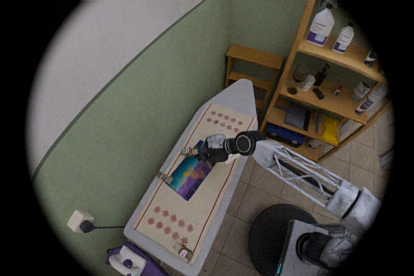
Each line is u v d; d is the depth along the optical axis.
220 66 1.287
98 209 0.585
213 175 0.774
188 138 0.880
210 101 1.004
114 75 0.461
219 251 1.320
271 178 1.612
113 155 0.575
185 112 1.006
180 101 0.897
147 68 0.577
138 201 0.859
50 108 0.323
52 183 0.378
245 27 1.132
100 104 0.453
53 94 0.320
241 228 1.404
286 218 1.158
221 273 1.233
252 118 0.925
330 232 0.897
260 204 1.496
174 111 0.876
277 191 1.546
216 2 0.835
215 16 0.891
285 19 0.966
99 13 0.341
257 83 1.370
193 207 0.707
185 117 1.032
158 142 0.840
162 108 0.762
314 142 1.527
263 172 1.647
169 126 0.886
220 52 1.175
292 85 1.150
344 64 0.756
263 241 1.092
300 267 0.712
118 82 0.484
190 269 0.588
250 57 1.212
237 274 1.222
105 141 0.519
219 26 0.991
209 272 1.240
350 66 0.746
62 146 0.382
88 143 0.459
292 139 1.559
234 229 1.403
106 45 0.399
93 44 0.365
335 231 0.834
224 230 1.403
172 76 0.741
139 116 0.635
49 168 0.361
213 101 1.003
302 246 0.762
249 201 1.516
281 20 0.983
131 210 0.821
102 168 0.544
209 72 1.126
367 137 1.771
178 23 0.631
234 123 0.915
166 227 0.670
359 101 1.058
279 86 1.076
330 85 1.141
